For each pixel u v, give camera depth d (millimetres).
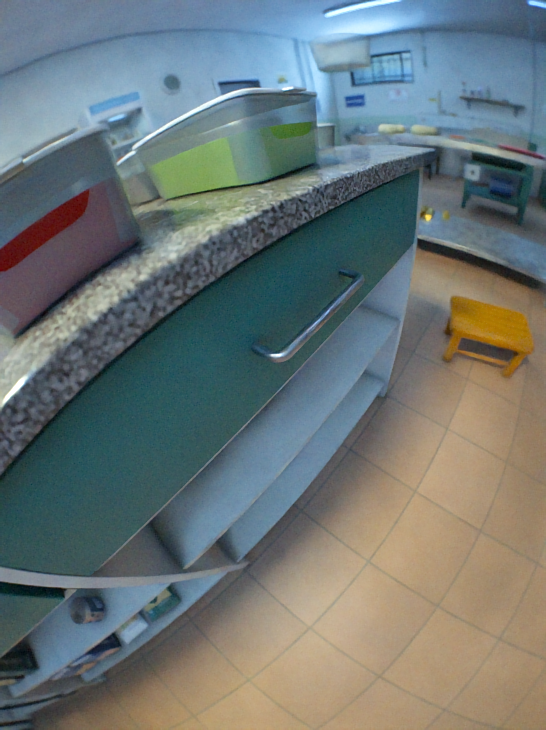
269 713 330
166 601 541
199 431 240
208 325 194
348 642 480
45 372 100
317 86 3279
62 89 1162
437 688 278
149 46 1393
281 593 632
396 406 989
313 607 583
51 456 130
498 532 561
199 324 187
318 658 459
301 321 289
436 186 2997
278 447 531
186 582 605
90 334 112
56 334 111
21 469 113
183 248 137
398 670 370
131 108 1516
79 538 168
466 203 2396
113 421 162
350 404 917
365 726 243
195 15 1175
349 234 284
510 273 1375
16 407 91
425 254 1693
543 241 1605
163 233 177
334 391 592
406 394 1012
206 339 198
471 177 1926
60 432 131
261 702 364
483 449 767
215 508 466
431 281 1466
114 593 353
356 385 964
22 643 215
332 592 605
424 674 332
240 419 285
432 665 346
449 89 2247
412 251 522
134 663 458
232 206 181
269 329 252
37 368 96
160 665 463
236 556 648
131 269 138
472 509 648
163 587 367
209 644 527
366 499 786
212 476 514
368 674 386
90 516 172
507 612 368
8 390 90
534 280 1277
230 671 454
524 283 1279
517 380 890
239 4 1121
